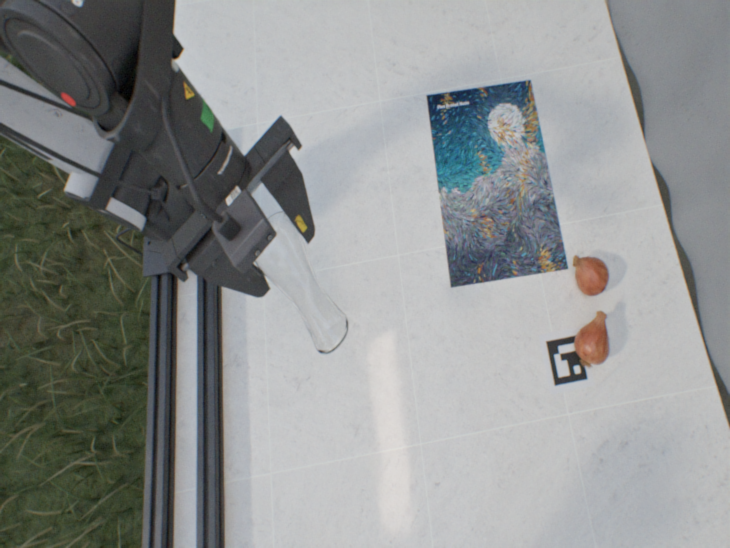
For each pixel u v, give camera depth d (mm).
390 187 680
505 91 718
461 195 674
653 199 665
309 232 405
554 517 560
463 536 557
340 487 575
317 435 592
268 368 616
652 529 555
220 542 551
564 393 598
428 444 586
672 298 627
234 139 708
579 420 589
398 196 676
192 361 621
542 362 609
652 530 555
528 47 738
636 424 586
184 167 245
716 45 547
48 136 424
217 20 767
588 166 681
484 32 748
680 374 601
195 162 290
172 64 268
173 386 603
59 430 1320
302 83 731
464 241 655
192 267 335
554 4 759
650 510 560
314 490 575
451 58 736
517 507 564
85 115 426
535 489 569
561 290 633
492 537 556
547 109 708
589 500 564
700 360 605
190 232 336
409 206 672
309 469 581
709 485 566
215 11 772
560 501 565
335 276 647
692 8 588
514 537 556
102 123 264
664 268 638
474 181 679
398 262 650
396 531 560
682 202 635
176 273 335
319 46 749
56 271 1435
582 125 699
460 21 755
